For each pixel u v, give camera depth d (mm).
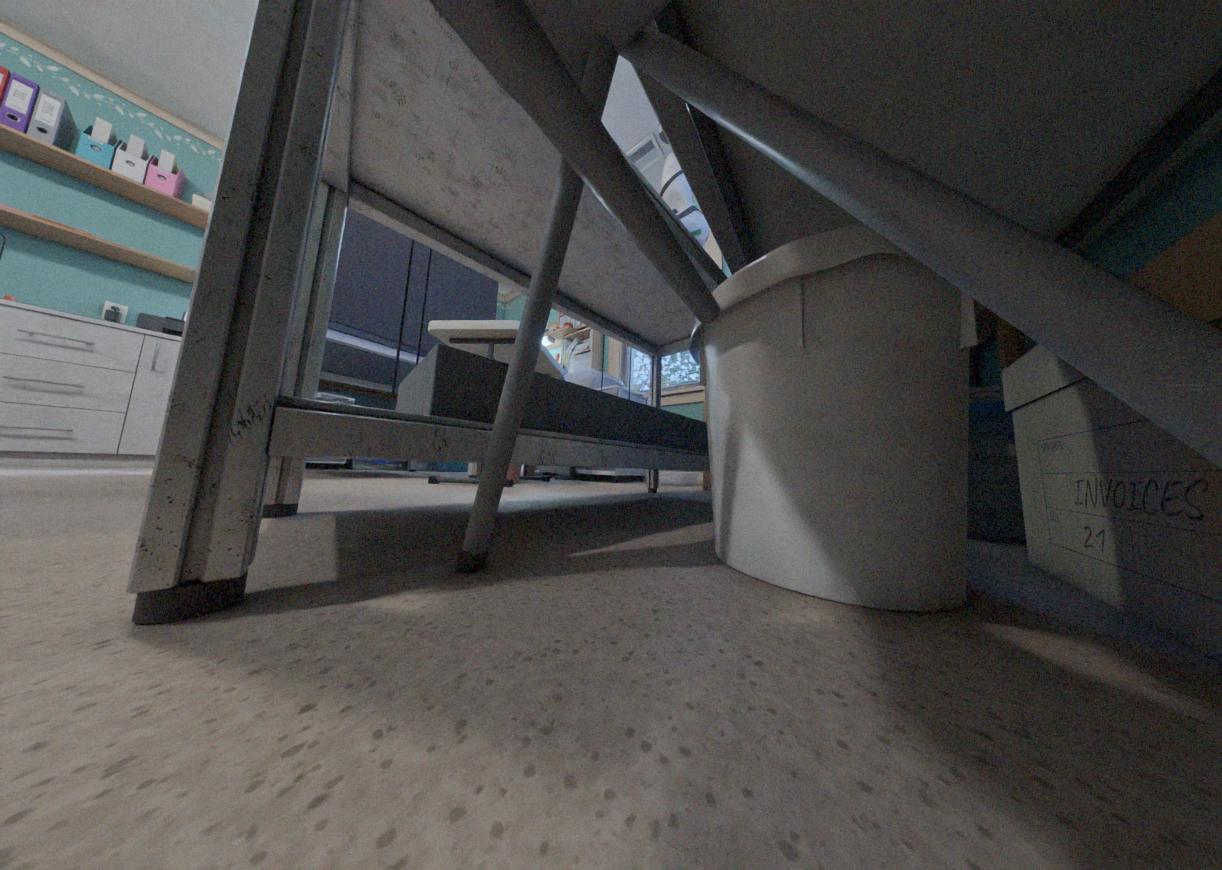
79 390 1389
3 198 1504
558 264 238
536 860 73
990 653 168
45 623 161
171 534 168
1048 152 495
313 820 79
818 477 236
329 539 345
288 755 96
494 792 87
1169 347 83
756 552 269
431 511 559
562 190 227
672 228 598
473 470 1759
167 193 1756
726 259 773
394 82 401
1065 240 640
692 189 585
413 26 348
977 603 235
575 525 481
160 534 165
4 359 1264
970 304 229
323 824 78
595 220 613
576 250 700
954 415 227
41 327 1325
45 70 1597
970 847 78
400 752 98
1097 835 82
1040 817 86
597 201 569
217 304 183
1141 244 593
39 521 375
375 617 180
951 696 133
